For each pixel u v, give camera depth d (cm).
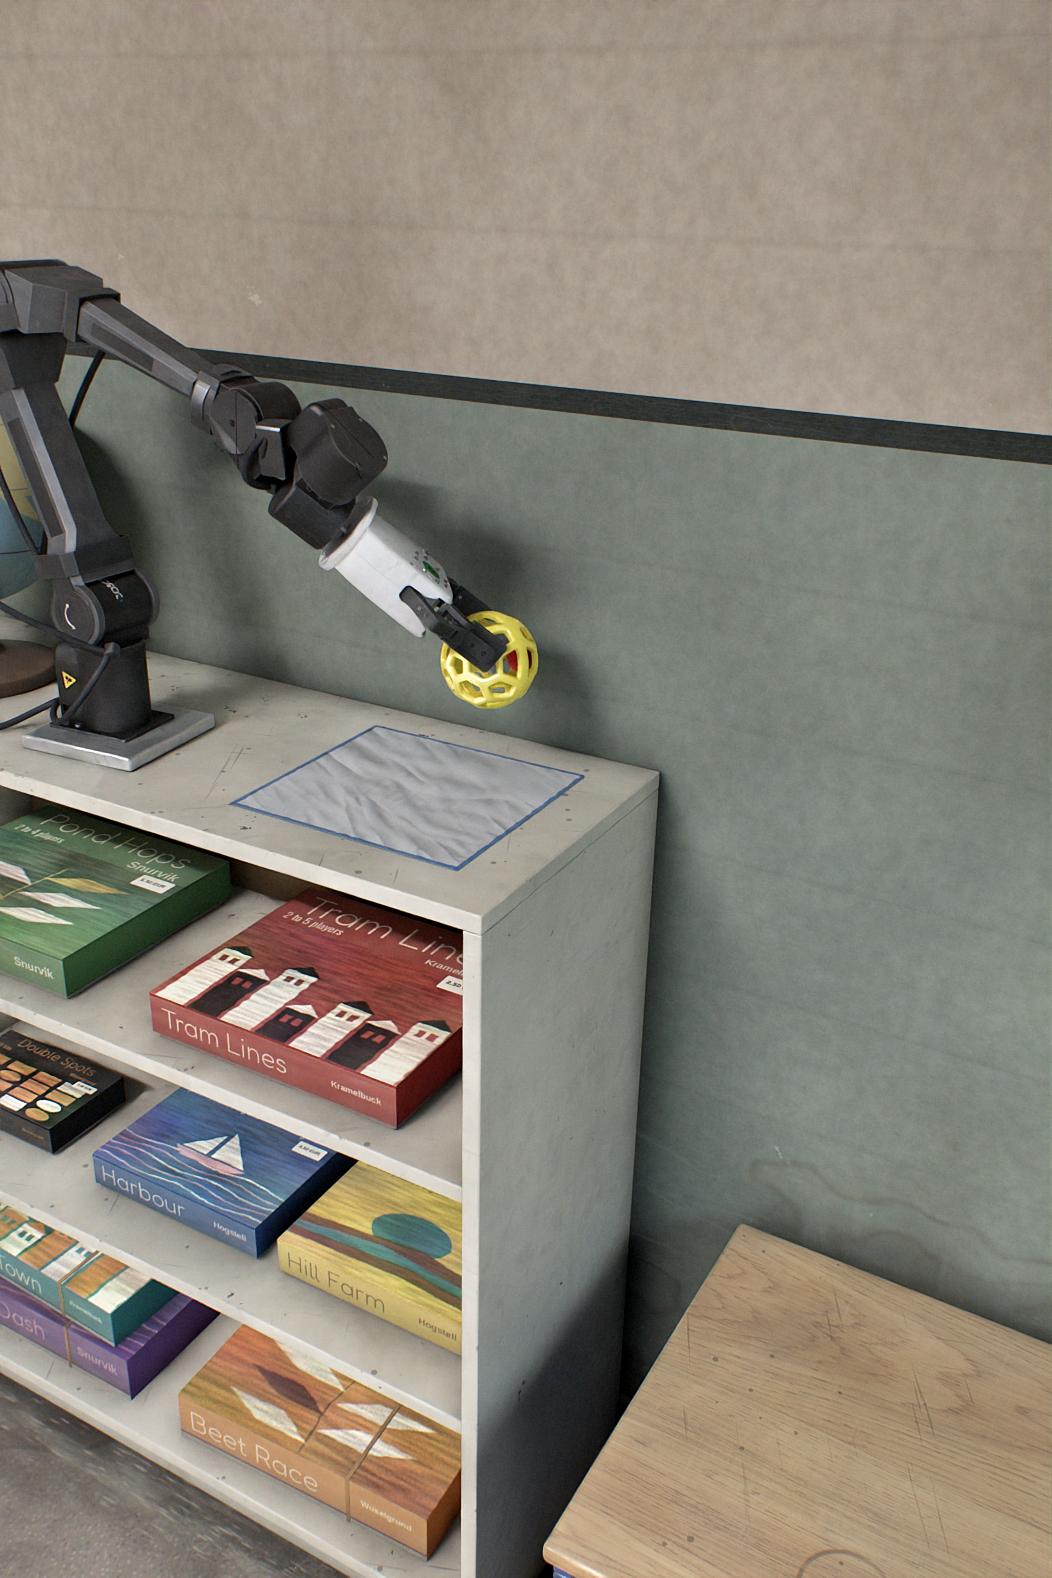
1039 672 113.1
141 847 166.6
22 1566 156.8
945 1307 135.7
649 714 132.9
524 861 116.1
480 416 130.7
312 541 116.3
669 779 134.4
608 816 125.3
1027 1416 124.2
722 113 110.1
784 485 118.2
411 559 116.9
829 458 115.5
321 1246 145.7
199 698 149.7
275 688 153.1
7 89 145.3
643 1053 148.2
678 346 118.6
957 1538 113.1
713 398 118.7
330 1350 139.3
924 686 118.3
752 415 117.5
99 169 142.9
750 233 112.3
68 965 144.2
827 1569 110.3
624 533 127.4
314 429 110.8
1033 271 103.0
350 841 118.9
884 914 127.9
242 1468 159.5
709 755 131.2
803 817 128.5
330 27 124.5
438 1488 150.1
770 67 107.2
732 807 132.0
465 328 128.2
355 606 146.4
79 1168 163.6
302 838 119.3
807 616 121.3
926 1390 126.5
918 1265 140.0
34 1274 171.8
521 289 124.0
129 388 151.4
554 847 118.6
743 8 106.7
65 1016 143.1
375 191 127.9
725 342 116.4
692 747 131.8
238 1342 167.9
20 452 128.6
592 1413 160.7
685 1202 152.7
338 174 129.2
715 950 138.8
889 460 113.1
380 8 121.5
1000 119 100.7
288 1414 158.5
